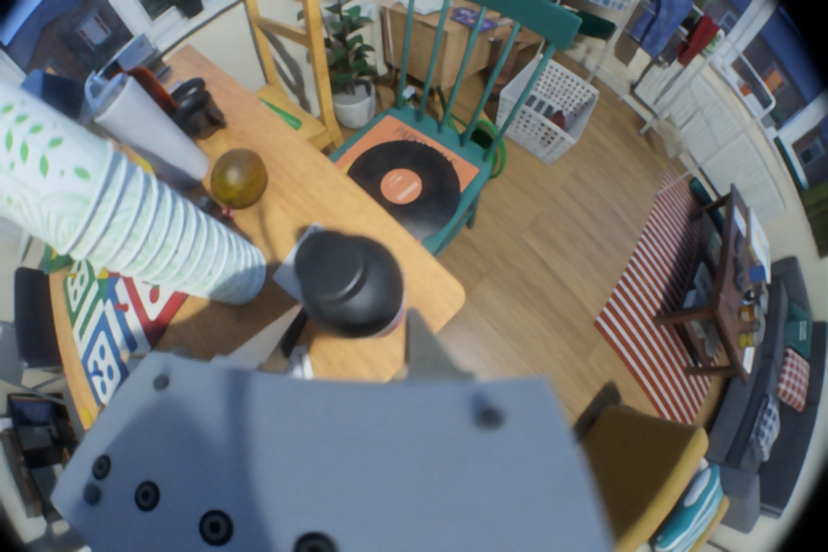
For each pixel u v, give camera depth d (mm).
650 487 375
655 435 497
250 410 57
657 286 1017
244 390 63
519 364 981
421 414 58
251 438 50
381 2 896
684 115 930
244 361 91
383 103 1281
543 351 987
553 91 1205
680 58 606
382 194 645
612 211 1118
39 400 504
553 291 1040
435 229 621
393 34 1000
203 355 287
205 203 319
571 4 1040
